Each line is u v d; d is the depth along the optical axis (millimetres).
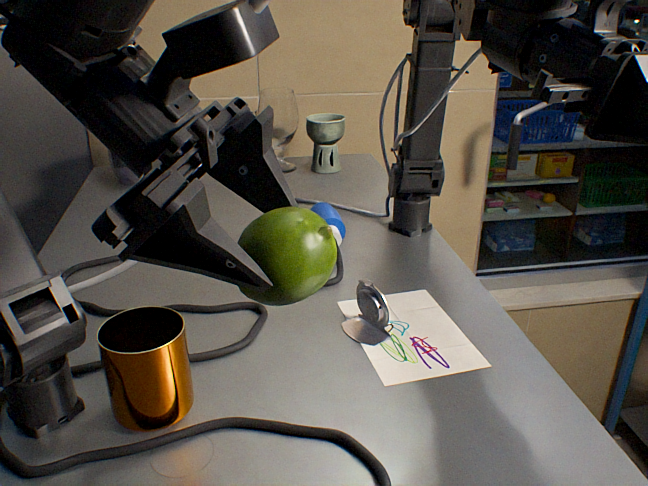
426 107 819
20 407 523
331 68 1358
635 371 1962
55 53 297
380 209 1060
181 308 732
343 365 636
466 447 524
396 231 969
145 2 288
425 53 769
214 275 339
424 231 969
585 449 520
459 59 1400
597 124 388
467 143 1498
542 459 510
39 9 281
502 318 723
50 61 306
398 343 673
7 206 501
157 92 317
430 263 862
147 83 315
